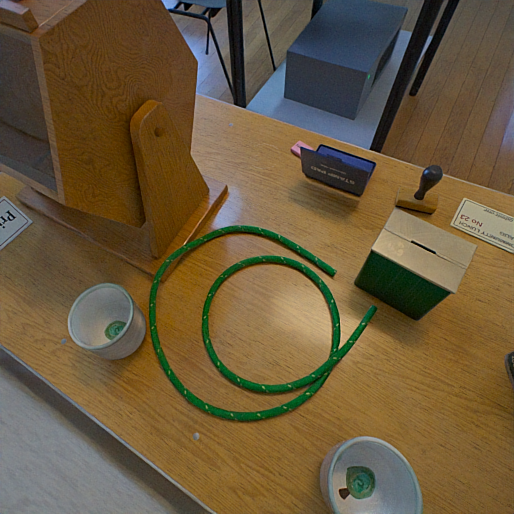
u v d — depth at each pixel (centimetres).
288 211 51.4
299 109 132.5
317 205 51.5
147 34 32.5
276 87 140.0
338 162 44.5
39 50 24.7
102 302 42.6
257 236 49.8
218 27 208.3
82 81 28.4
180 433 38.4
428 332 41.2
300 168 55.3
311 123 128.3
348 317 43.0
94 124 31.2
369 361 40.3
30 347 44.9
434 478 34.4
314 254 47.6
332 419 37.7
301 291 45.2
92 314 42.4
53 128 27.9
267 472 35.9
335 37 121.5
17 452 27.4
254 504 34.7
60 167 29.9
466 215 48.1
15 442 28.9
